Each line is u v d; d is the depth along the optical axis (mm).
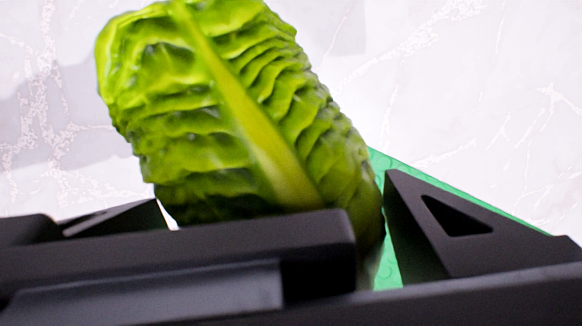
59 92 290
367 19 291
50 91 290
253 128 77
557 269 67
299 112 85
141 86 81
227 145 77
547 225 368
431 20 295
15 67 282
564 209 364
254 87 84
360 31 293
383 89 310
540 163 345
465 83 314
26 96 290
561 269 67
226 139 78
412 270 89
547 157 343
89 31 278
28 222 56
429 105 318
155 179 83
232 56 82
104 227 75
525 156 341
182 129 79
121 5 274
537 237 73
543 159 344
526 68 314
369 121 318
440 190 92
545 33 306
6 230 55
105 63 81
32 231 55
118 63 82
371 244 93
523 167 345
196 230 50
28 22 273
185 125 79
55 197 318
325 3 285
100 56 81
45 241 57
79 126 300
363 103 313
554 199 359
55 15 273
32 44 278
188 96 79
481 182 347
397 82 309
